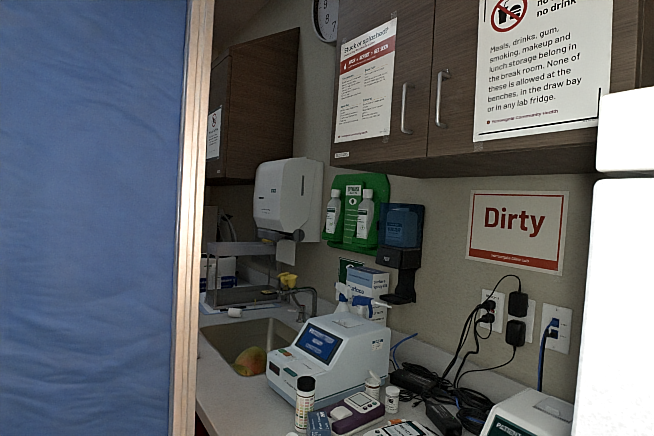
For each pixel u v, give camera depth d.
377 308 1.349
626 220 0.214
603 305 0.222
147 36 0.637
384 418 0.945
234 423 0.886
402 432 0.805
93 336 0.612
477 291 1.098
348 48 1.002
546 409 0.740
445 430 0.872
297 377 0.947
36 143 0.556
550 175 0.937
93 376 0.614
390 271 1.401
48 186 0.566
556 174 0.925
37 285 0.564
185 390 0.665
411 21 0.815
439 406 0.961
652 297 0.203
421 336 1.267
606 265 0.222
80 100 0.583
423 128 0.780
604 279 0.222
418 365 1.226
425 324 1.255
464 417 0.913
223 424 0.878
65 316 0.585
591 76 0.521
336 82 1.045
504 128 0.630
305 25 1.981
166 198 0.666
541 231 0.950
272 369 1.043
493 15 0.651
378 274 1.341
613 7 0.499
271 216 1.732
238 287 1.997
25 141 0.550
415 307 1.294
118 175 0.625
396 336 1.336
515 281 1.004
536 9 0.588
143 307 0.655
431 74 0.769
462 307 1.139
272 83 1.951
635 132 0.215
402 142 0.829
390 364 1.282
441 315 1.202
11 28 0.531
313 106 1.888
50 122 0.563
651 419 0.200
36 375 0.567
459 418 0.926
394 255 1.237
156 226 0.660
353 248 1.544
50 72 0.559
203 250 2.716
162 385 0.677
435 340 1.218
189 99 0.633
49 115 0.562
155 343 0.668
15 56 0.537
